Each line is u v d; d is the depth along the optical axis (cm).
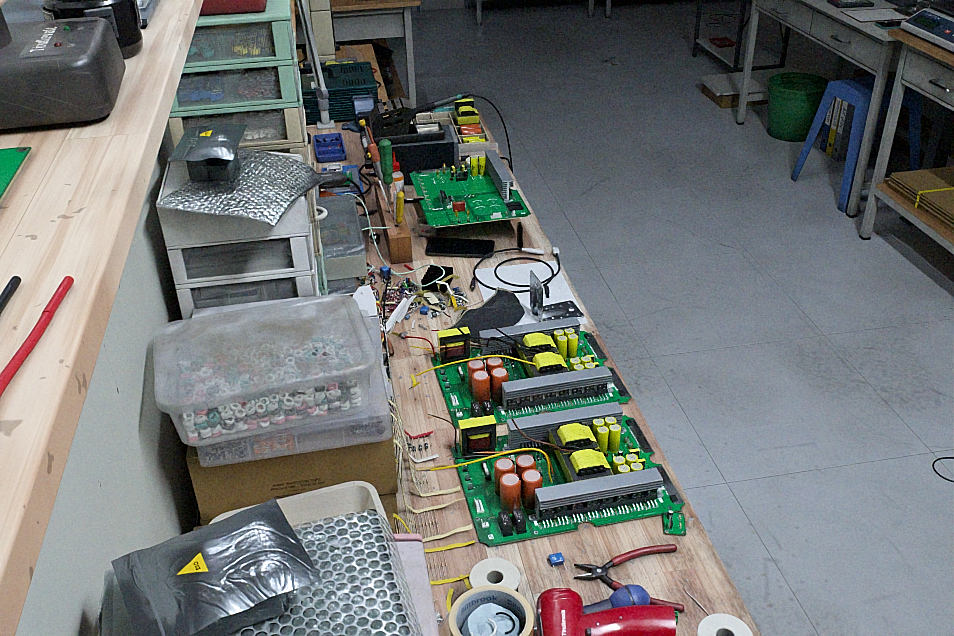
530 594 119.6
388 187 204.4
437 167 228.0
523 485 130.4
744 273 337.7
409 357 166.0
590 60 561.9
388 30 389.5
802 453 253.3
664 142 447.0
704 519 233.1
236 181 124.1
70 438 26.9
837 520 231.6
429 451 144.0
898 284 328.3
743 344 298.8
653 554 124.8
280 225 124.4
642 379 284.0
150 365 116.5
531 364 155.3
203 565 69.6
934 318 309.0
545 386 150.0
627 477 130.4
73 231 35.5
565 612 109.0
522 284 187.0
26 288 31.9
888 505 235.6
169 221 121.3
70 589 76.4
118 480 95.1
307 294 130.8
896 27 336.2
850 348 295.3
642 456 141.2
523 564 123.9
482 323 172.4
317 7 317.4
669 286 331.1
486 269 192.6
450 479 138.5
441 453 143.5
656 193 398.0
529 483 129.3
